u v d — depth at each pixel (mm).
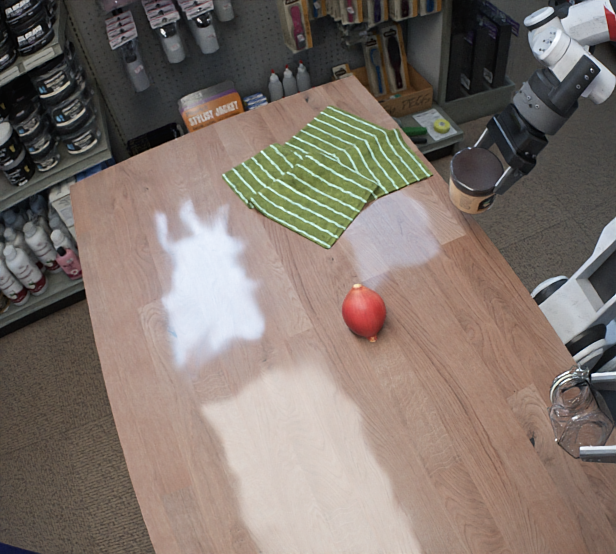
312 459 766
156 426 819
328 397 815
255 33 1741
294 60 1904
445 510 701
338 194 1016
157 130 1766
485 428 757
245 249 981
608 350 1193
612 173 1929
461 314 862
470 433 757
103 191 1114
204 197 1063
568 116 698
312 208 1009
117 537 1415
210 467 775
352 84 1206
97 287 977
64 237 1663
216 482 762
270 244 981
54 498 1491
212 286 947
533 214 1858
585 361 956
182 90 1821
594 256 917
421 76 1959
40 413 1657
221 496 750
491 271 898
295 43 1541
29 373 1745
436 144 1918
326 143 1099
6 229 1614
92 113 1468
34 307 1745
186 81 1796
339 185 1018
